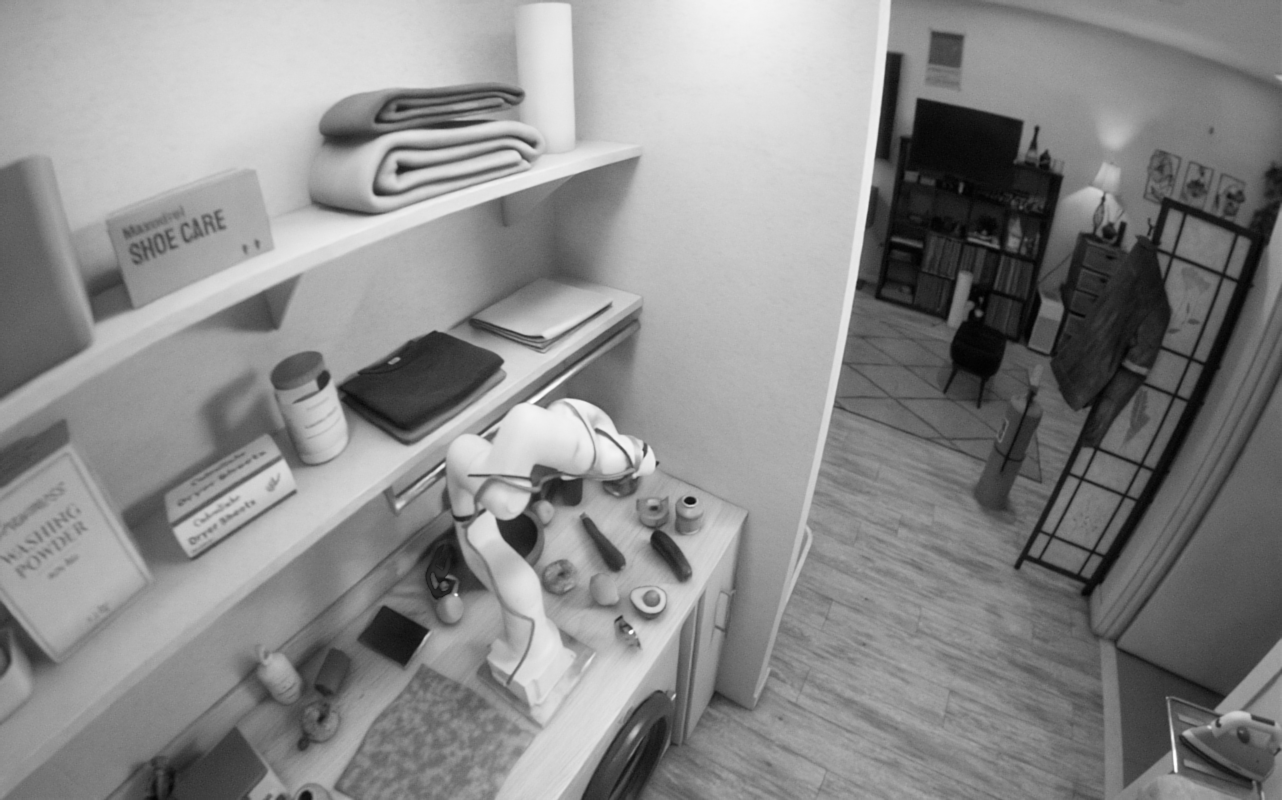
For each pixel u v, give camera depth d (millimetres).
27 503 369
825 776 1563
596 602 1147
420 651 1023
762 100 913
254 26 600
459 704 927
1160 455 1600
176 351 643
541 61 923
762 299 1099
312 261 566
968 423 3214
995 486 2506
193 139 581
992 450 2517
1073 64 3227
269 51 636
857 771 1563
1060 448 2962
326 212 720
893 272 5062
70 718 361
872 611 2118
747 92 923
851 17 754
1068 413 3290
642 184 1150
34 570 379
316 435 738
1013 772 1448
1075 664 1744
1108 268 3419
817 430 1152
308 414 718
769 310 1101
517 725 900
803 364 1105
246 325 742
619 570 1207
